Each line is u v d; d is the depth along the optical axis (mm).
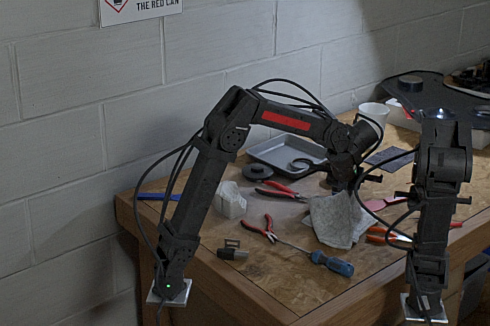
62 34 1601
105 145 1771
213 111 1351
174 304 1370
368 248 1572
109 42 1688
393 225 1230
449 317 1753
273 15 2029
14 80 1558
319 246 1579
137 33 1734
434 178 1165
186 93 1899
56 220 1740
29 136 1621
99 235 1843
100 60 1687
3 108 1559
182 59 1854
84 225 1801
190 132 1950
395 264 1515
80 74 1662
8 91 1555
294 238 1609
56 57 1607
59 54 1609
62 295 1821
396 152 2046
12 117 1580
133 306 2000
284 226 1659
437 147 1177
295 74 2168
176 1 1782
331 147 1435
